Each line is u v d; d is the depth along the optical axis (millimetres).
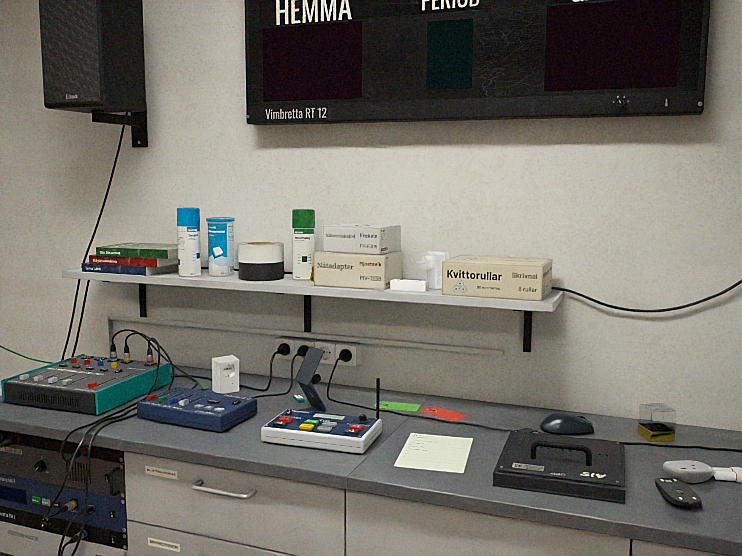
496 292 1776
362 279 1916
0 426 1869
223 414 1769
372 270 1904
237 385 2106
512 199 1940
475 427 1819
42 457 1885
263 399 2038
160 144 2323
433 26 1882
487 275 1779
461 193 1988
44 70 2090
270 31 2051
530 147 1906
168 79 2282
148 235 2384
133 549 1783
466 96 1874
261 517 1635
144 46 2299
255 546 1660
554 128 1879
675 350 1839
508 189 1941
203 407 1821
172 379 2135
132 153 2366
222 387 2080
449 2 1860
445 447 1682
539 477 1444
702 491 1455
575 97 1780
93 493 1836
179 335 2388
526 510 1387
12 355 2670
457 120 1952
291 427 1696
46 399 1934
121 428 1799
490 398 2030
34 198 2540
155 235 2373
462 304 1798
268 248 2042
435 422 1854
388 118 1959
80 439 1775
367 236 1901
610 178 1844
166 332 2405
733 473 1498
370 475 1525
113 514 1815
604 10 1730
